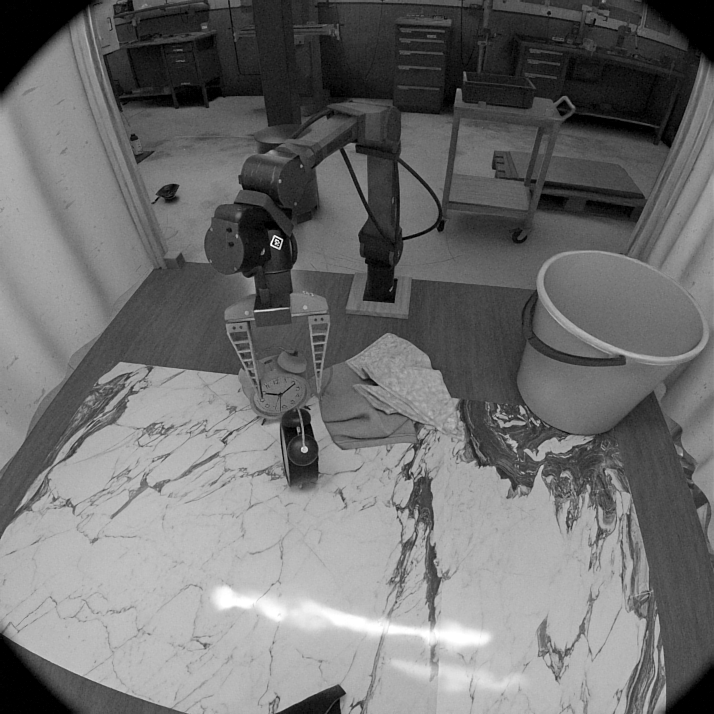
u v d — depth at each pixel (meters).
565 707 0.441
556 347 0.612
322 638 0.505
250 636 0.504
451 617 0.523
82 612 0.508
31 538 0.573
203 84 4.726
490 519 0.616
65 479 0.647
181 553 0.575
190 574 0.555
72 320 0.822
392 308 0.930
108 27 2.872
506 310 0.953
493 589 0.546
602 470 0.670
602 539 0.589
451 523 0.612
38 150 0.668
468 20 4.249
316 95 4.769
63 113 0.702
